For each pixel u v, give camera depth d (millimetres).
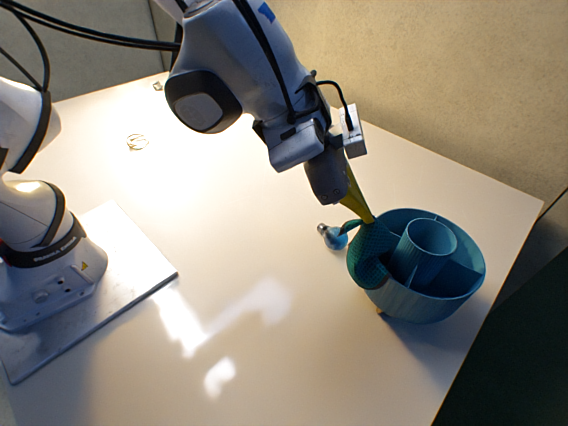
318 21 1279
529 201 929
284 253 753
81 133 1095
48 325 591
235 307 647
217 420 505
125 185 907
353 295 678
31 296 580
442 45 993
